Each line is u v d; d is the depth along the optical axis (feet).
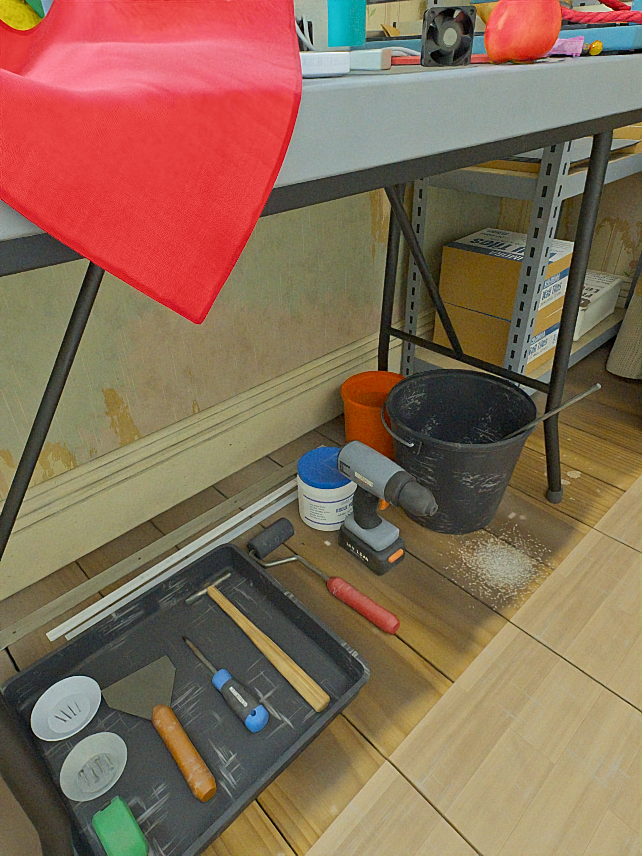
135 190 0.784
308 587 3.234
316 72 1.168
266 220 3.520
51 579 3.343
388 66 1.430
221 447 3.923
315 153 1.023
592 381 5.145
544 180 3.510
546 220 3.598
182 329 3.403
